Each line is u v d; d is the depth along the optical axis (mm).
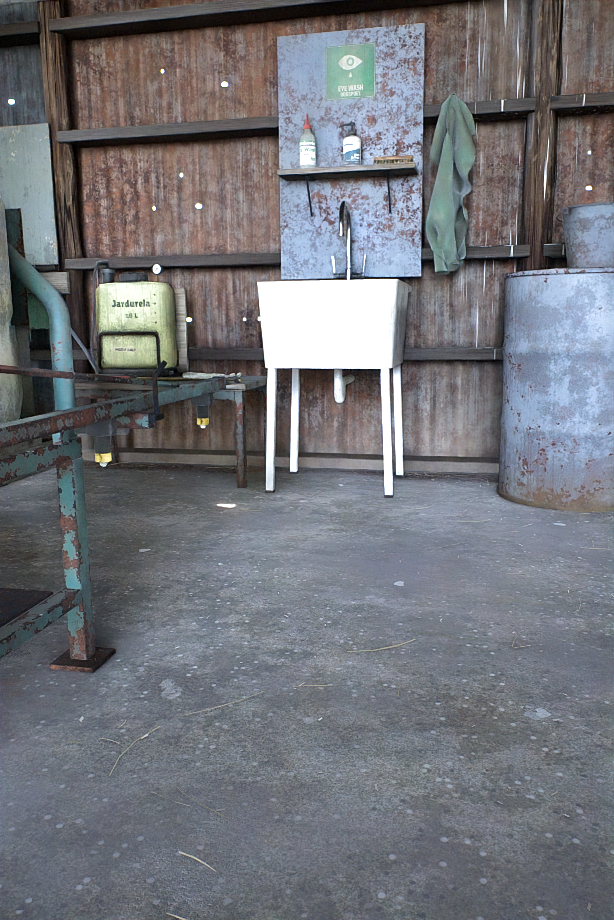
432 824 1079
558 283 2715
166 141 3706
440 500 3018
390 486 3061
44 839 1057
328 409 3811
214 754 1260
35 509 2942
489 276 3533
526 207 3335
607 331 2695
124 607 1917
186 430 4001
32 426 1052
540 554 2312
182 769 1219
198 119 3682
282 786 1171
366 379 3729
